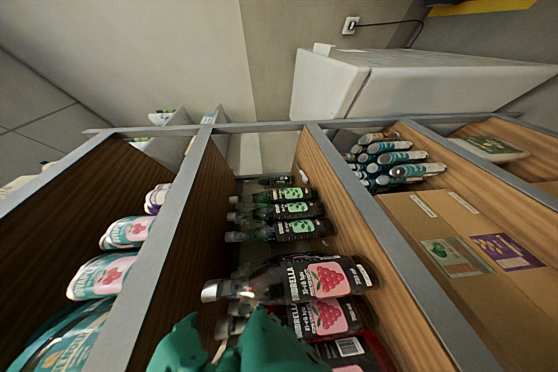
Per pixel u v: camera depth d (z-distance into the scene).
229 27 0.738
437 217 0.313
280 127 0.465
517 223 0.277
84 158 0.364
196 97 1.065
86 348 0.153
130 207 0.466
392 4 0.717
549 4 0.453
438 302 0.156
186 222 0.293
